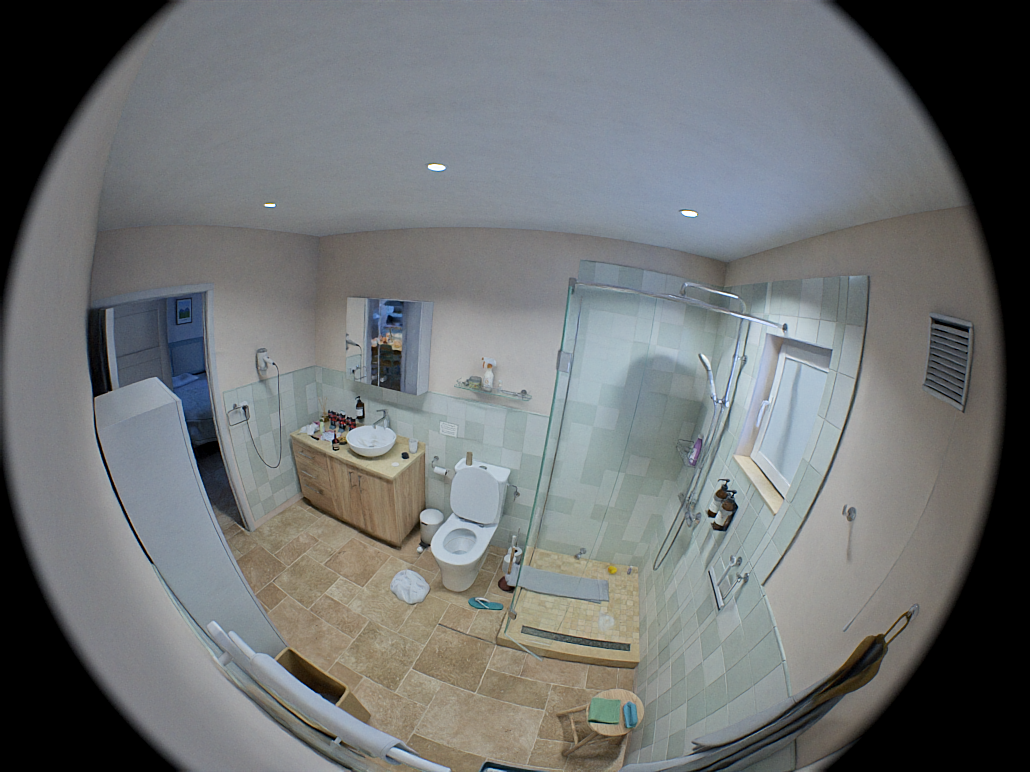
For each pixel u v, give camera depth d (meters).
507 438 2.245
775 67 0.139
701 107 0.356
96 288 0.543
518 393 2.018
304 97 0.398
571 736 0.896
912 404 0.227
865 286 0.408
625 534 2.151
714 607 0.894
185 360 3.530
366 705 0.969
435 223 1.917
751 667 0.460
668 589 1.440
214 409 1.686
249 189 0.902
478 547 1.955
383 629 1.549
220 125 0.364
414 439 2.418
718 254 1.438
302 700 0.237
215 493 2.249
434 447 2.451
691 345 1.736
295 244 2.122
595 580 2.053
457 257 2.056
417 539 2.476
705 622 0.900
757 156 0.427
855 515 0.366
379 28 0.238
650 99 0.394
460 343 2.195
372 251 2.235
